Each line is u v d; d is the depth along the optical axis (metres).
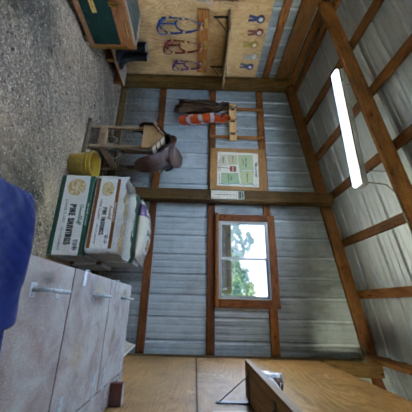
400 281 2.458
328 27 2.831
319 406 1.409
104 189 2.336
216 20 3.173
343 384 1.836
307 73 3.758
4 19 1.629
